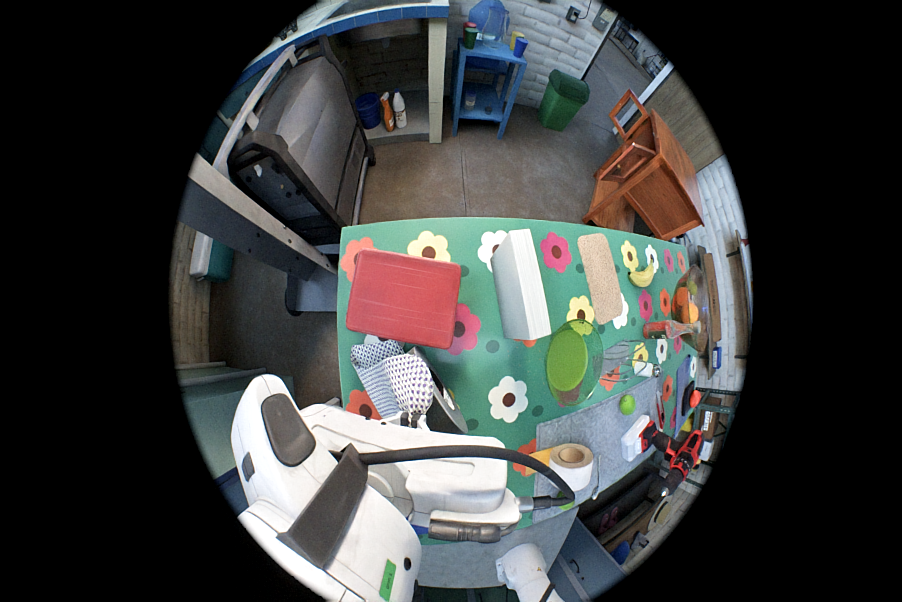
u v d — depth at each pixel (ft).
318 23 1.144
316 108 1.596
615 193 3.139
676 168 1.869
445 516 0.293
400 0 1.643
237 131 0.802
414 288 1.054
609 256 1.483
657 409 1.369
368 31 1.645
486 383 1.251
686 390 1.383
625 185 2.833
